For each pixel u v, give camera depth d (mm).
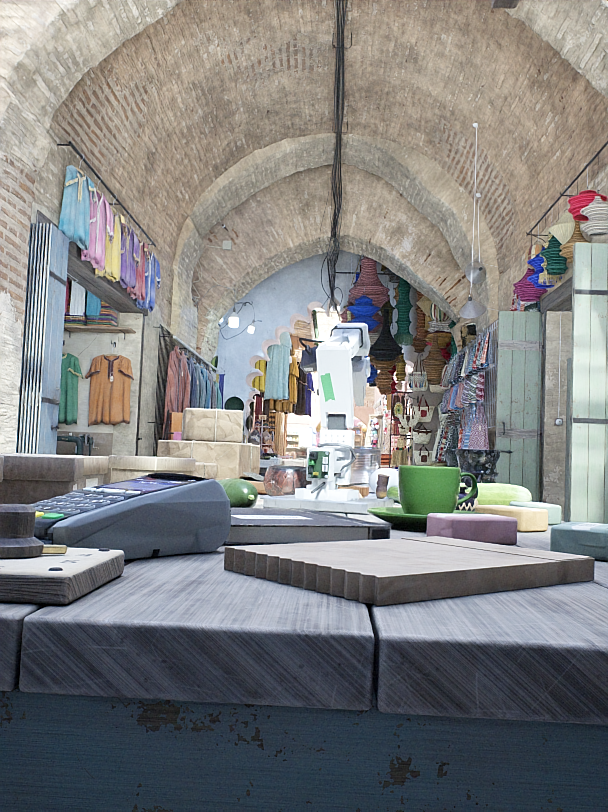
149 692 370
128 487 622
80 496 600
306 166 10943
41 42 4650
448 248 11884
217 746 442
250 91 8572
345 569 462
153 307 8395
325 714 441
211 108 8453
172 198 9224
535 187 7910
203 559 604
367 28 7613
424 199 10427
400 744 439
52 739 446
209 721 443
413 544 619
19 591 402
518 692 361
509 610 441
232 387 14587
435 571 468
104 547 556
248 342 14628
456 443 10464
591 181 6342
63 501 587
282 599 447
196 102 8104
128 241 7387
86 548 509
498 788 435
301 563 492
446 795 436
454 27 7144
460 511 1029
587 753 435
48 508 558
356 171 12006
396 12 7272
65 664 372
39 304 5213
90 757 445
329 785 439
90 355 8571
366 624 388
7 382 4915
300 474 1432
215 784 441
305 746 441
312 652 368
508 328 7552
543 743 436
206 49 7405
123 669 371
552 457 7473
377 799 437
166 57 7085
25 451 5152
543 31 5044
